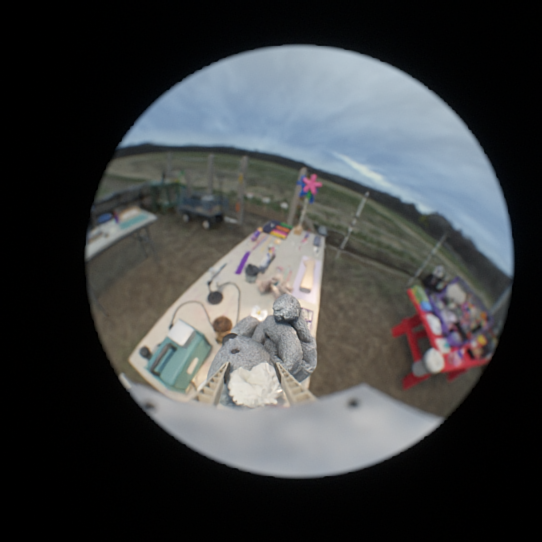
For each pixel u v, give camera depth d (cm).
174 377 23.5
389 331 164.6
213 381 8.4
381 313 191.2
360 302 200.5
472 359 55.2
